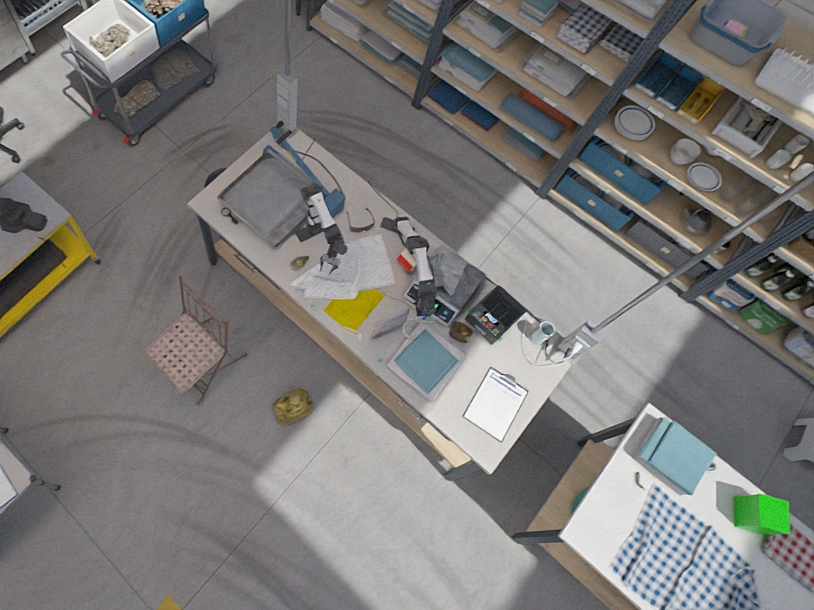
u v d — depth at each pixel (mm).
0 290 4239
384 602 3759
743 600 2996
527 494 4025
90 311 4517
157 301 4555
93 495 3994
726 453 4146
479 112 5115
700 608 2980
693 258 2426
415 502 3998
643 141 4081
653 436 3222
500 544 3900
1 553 3848
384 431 4183
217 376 4327
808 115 3200
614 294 4617
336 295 3631
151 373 4331
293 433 4171
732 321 4415
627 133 4050
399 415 4033
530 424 4212
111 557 3846
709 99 3716
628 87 3766
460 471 3694
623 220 4564
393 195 4953
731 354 4433
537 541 3544
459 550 3883
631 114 4124
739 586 3006
